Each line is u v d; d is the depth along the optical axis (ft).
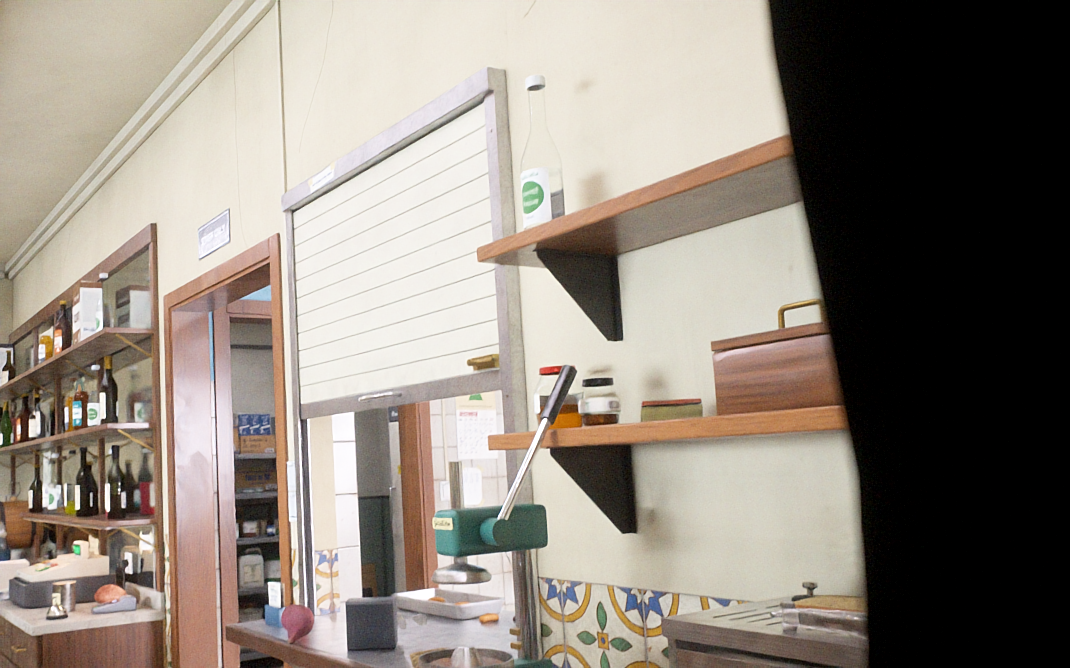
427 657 4.747
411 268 7.133
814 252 0.187
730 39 4.765
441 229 6.799
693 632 3.680
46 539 17.813
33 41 10.770
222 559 12.249
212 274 10.808
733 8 4.752
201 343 12.272
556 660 5.805
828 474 4.272
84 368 15.856
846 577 4.191
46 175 15.505
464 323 6.542
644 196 4.336
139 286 13.245
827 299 0.184
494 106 6.231
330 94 8.470
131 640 11.899
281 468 9.148
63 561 13.702
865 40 0.170
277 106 9.440
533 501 6.012
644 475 5.215
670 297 5.075
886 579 0.171
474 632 7.322
